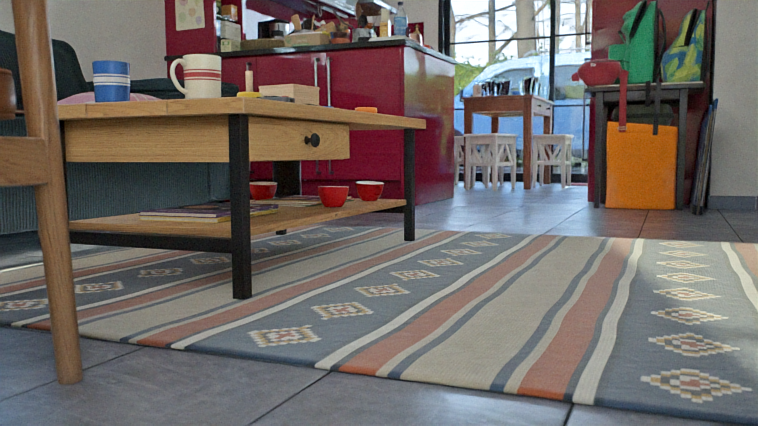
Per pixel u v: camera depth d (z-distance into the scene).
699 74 3.559
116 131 1.571
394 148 3.777
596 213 3.452
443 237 2.483
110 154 1.583
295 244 2.314
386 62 3.752
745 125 3.608
